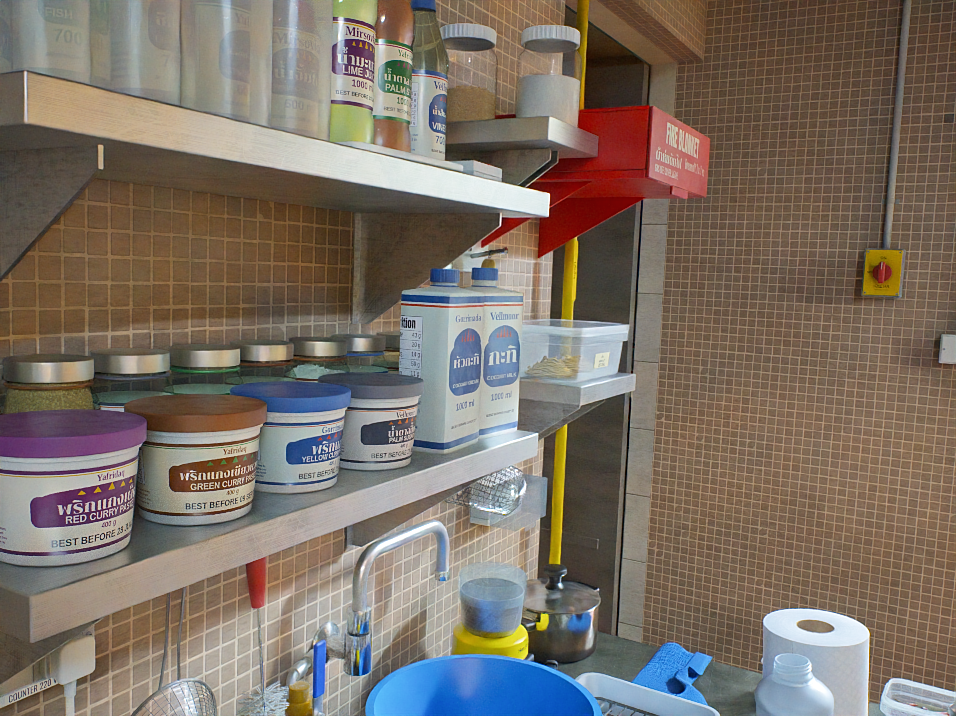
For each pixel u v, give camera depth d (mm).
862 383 2226
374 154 748
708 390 2429
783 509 2347
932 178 2116
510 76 1438
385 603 1248
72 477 543
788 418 2325
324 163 692
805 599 2333
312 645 1108
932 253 2127
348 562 1163
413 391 850
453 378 934
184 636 921
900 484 2197
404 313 937
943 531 2154
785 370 2321
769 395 2346
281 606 1052
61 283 763
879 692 2254
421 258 1074
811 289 2274
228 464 650
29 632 504
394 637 1276
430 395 930
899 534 2206
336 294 1093
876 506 2229
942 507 2152
